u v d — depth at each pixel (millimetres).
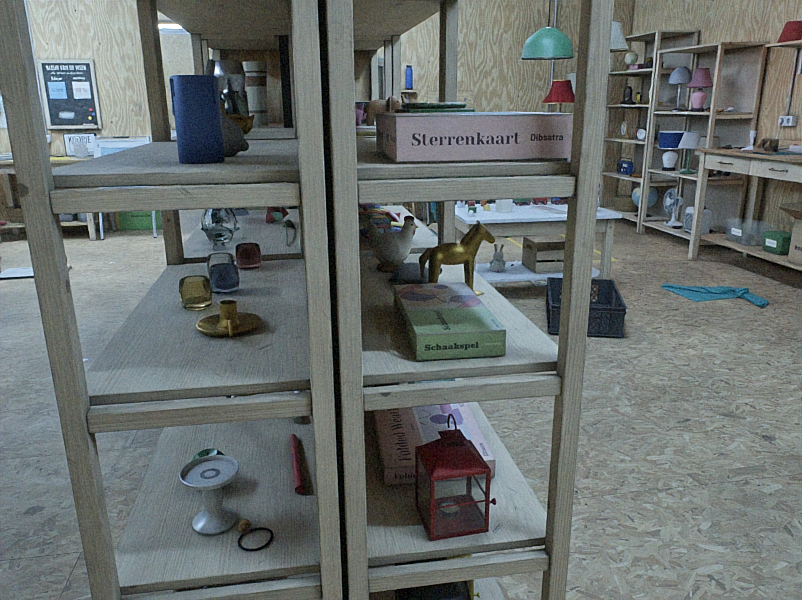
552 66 6906
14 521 1990
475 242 1384
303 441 1489
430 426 1461
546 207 4217
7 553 1847
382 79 3281
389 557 1112
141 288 4522
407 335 1152
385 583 1091
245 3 1689
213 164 981
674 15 6178
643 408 2686
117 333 1202
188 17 1947
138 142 6132
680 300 4140
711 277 4674
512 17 6712
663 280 4606
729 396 2788
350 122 861
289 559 1103
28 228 833
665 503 2050
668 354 3258
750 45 5049
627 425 2546
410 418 1499
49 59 6118
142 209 855
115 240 6151
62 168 939
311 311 927
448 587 1221
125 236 6336
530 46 3660
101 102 6313
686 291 4320
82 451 931
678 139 5728
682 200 5929
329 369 957
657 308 3984
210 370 1030
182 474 1165
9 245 5970
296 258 1846
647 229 6452
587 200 947
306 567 1090
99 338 3554
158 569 1082
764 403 2721
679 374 3018
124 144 6111
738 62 5306
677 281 4578
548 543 1135
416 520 1203
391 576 1089
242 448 1461
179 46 11409
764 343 3394
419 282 1489
